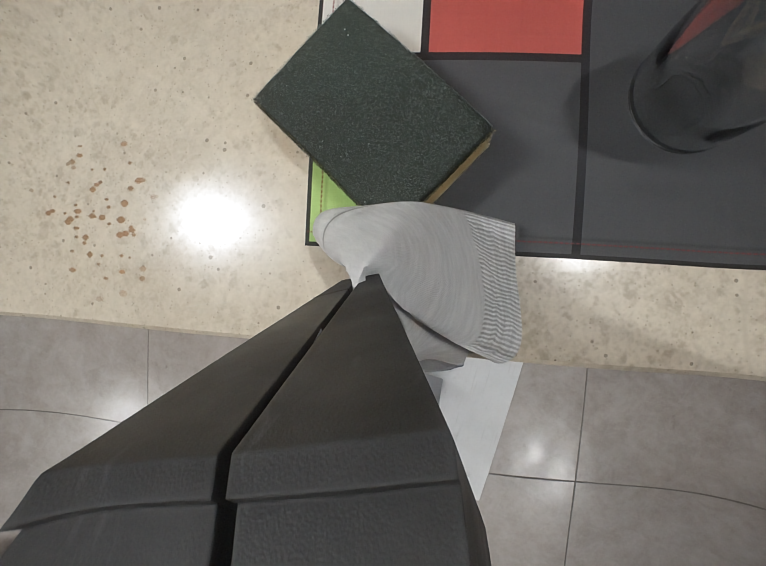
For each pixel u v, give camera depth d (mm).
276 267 264
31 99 287
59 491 51
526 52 237
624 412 1066
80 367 1299
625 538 1074
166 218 274
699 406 1038
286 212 262
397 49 213
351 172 219
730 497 1035
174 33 270
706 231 226
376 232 146
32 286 292
